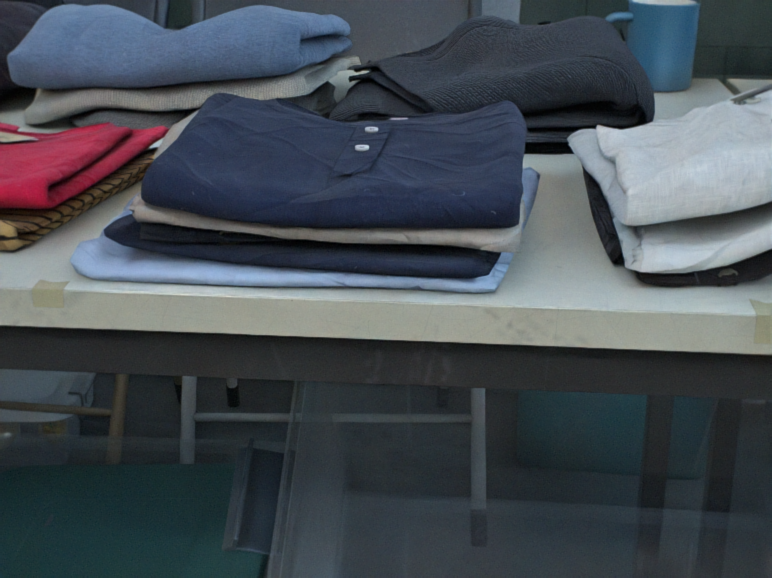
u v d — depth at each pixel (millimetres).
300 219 752
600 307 739
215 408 2319
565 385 778
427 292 760
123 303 756
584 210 935
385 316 747
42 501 1645
